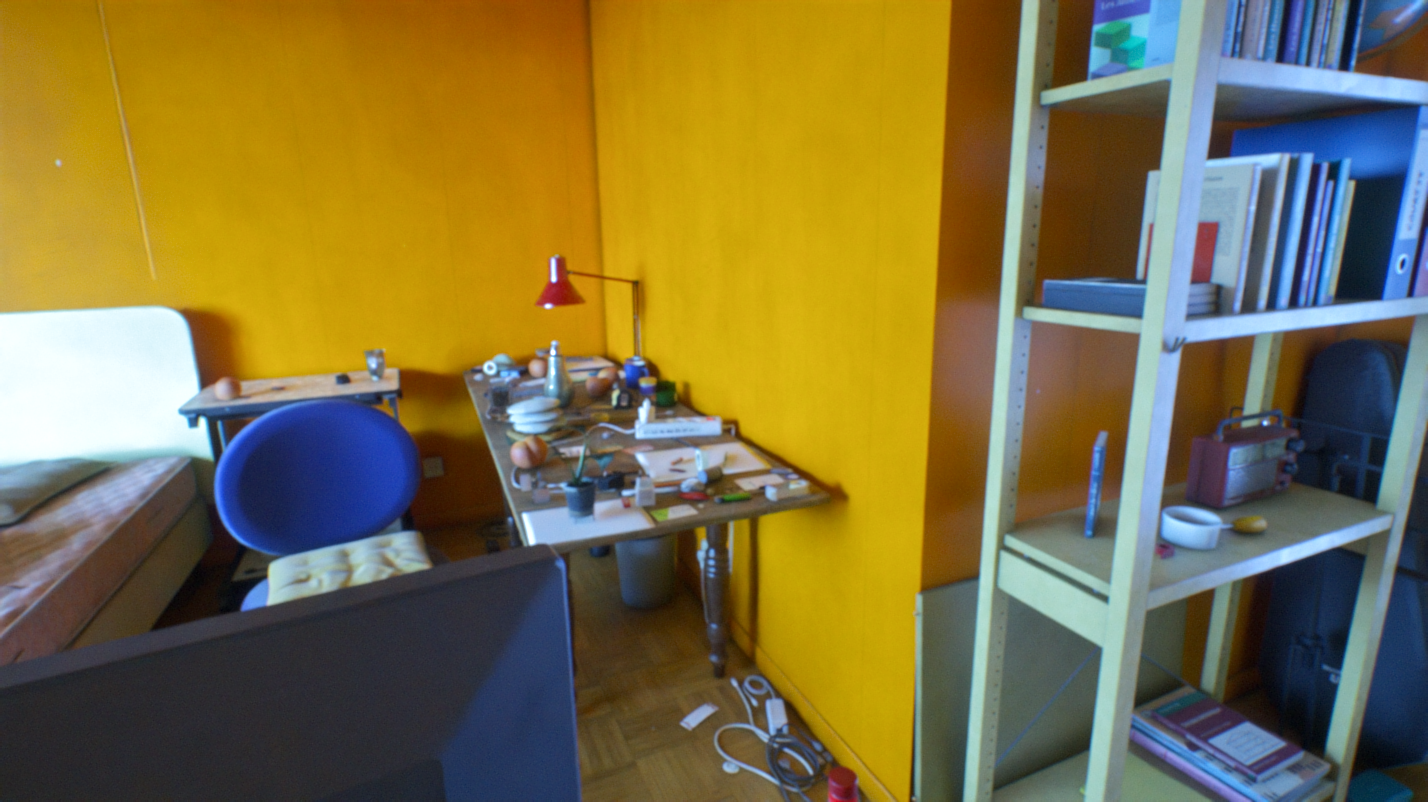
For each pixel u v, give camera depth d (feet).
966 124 4.029
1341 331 6.025
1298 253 3.743
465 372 10.192
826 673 5.873
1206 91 3.023
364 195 9.420
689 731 6.200
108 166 8.295
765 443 6.448
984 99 4.045
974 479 4.623
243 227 8.948
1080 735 5.433
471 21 9.521
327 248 9.369
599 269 10.906
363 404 6.478
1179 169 3.078
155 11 8.188
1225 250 3.547
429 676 0.881
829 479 5.499
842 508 5.372
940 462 4.471
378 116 9.303
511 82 9.872
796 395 5.831
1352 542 4.782
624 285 9.975
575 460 6.101
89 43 8.013
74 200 8.232
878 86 4.453
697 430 6.766
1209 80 3.017
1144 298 3.487
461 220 9.967
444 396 10.351
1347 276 4.125
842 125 4.845
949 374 4.354
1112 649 3.647
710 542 6.560
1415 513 5.274
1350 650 4.827
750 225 6.255
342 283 9.522
